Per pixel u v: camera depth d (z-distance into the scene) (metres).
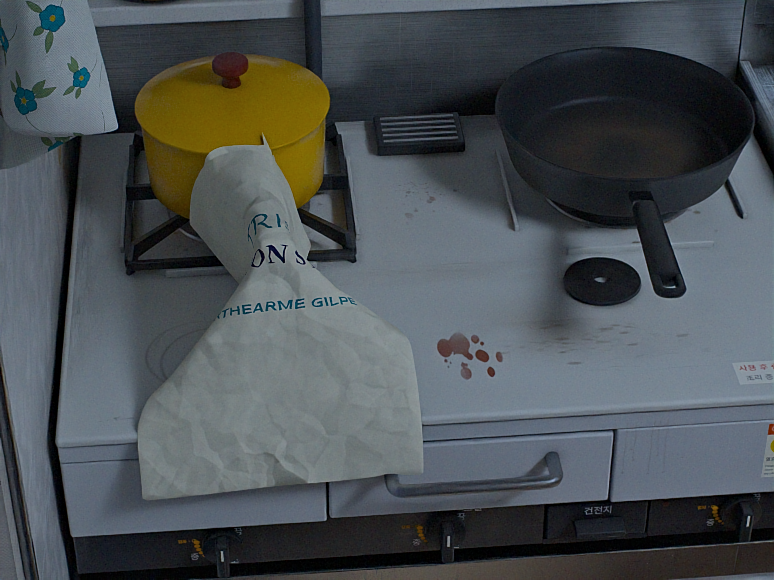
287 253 1.527
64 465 1.547
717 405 1.569
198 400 1.526
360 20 1.913
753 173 1.851
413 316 1.662
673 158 1.809
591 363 1.606
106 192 1.827
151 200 1.815
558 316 1.661
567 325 1.650
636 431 1.582
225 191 1.625
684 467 1.612
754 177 1.845
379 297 1.685
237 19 1.891
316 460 1.551
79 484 1.561
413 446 1.550
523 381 1.587
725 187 1.831
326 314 1.529
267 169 1.647
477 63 1.956
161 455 1.534
